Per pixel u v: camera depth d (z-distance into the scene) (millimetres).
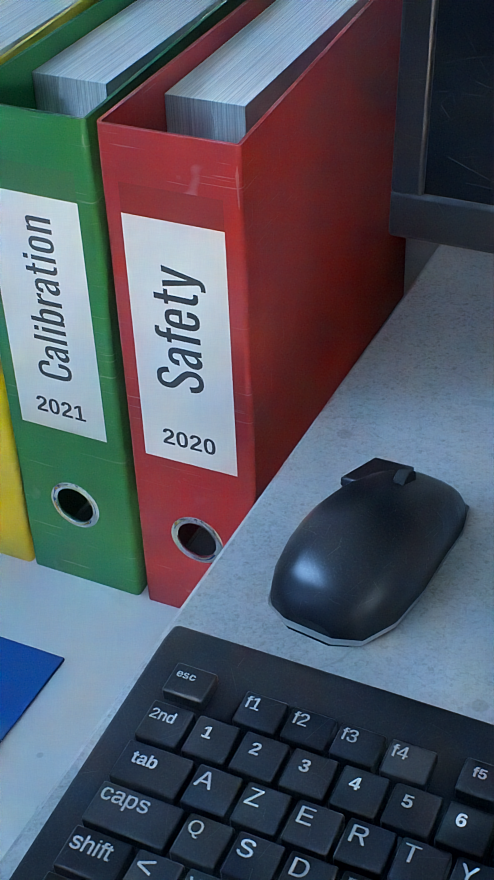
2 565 889
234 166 647
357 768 513
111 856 492
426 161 701
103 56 766
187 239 684
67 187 698
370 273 898
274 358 750
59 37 770
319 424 730
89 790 521
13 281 753
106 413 780
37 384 791
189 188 666
